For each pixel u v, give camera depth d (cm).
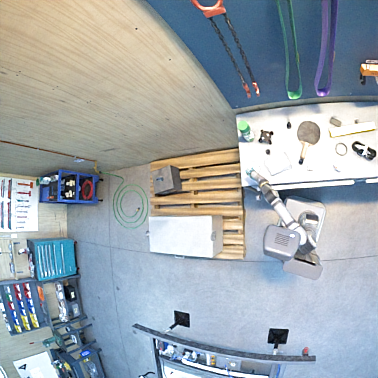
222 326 210.2
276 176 116.0
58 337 266.5
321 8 36.7
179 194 248.4
